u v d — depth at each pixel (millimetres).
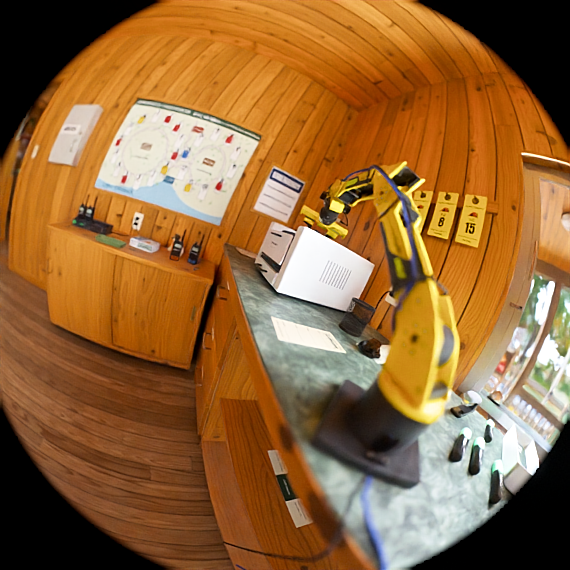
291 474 122
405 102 721
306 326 451
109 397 595
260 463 374
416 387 131
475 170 389
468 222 413
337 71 788
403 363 158
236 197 1209
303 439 147
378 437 133
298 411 185
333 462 124
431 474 99
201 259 1227
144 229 1040
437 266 531
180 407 842
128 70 391
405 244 210
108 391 621
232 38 530
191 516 267
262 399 215
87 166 652
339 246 621
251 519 187
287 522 196
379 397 153
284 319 440
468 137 385
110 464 282
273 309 472
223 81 794
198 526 229
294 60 772
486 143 312
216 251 1294
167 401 829
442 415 232
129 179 856
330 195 578
